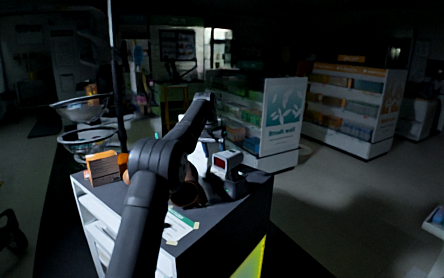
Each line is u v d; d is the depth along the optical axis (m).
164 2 6.692
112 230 0.843
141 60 1.685
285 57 9.188
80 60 3.872
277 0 6.134
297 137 3.042
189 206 0.815
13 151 3.537
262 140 2.745
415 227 2.085
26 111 5.843
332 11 7.123
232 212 0.806
